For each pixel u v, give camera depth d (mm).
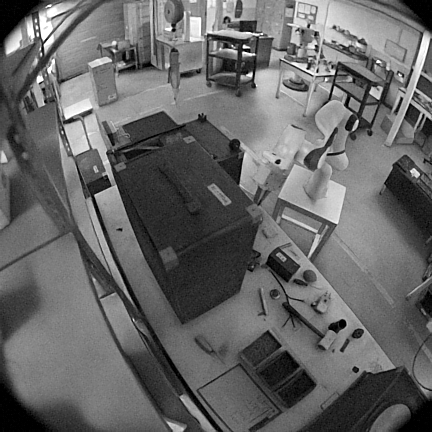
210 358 977
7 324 337
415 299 1908
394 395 541
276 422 784
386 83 2794
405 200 2435
